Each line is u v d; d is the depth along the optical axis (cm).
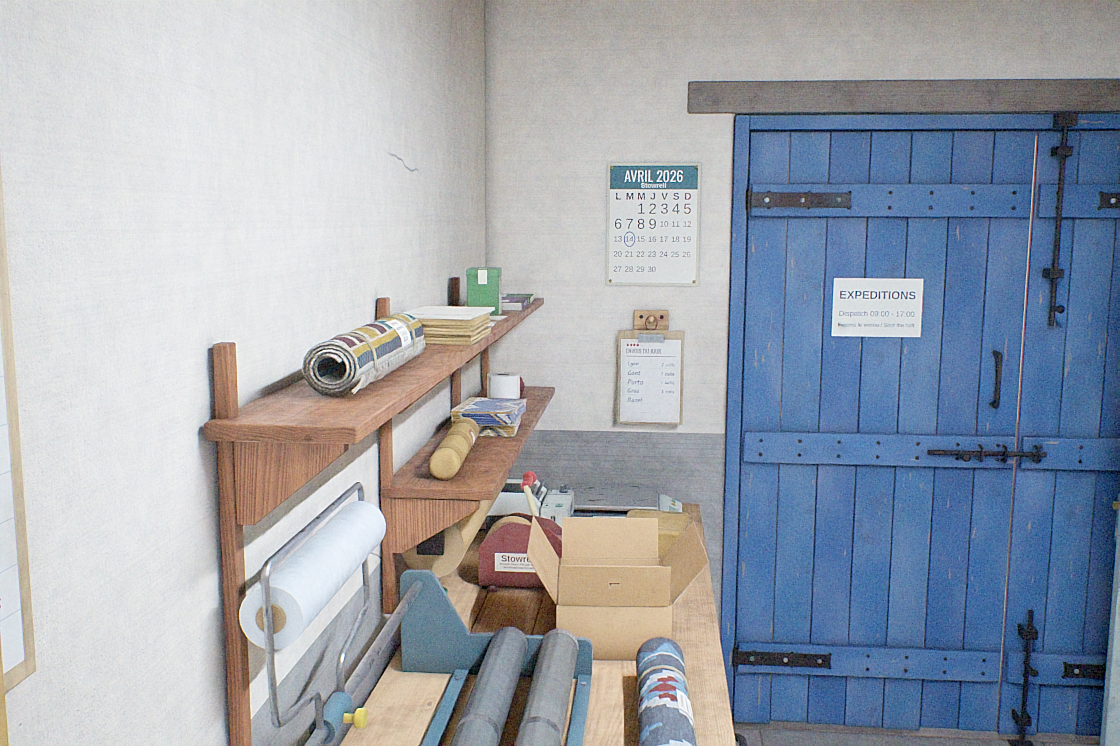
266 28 164.0
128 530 123.3
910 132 363.2
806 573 388.4
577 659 233.7
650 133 369.2
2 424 96.3
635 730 211.1
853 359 375.8
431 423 290.9
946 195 362.6
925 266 369.1
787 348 377.3
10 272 99.9
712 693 227.6
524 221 377.5
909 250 368.8
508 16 367.7
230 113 150.8
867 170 366.2
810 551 387.1
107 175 117.2
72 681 111.8
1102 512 375.9
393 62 242.3
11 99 99.6
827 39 359.7
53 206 106.9
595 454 387.3
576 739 204.7
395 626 210.0
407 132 257.1
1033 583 381.6
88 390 114.1
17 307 101.1
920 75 358.7
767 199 367.0
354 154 212.7
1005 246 365.8
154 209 128.3
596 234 375.9
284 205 173.4
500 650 220.7
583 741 206.6
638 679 217.5
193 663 141.5
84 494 113.6
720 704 222.5
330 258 198.2
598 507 347.0
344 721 171.3
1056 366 370.1
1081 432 372.5
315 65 187.8
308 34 183.8
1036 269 366.0
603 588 240.6
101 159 115.9
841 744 385.1
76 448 111.9
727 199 370.4
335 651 205.4
